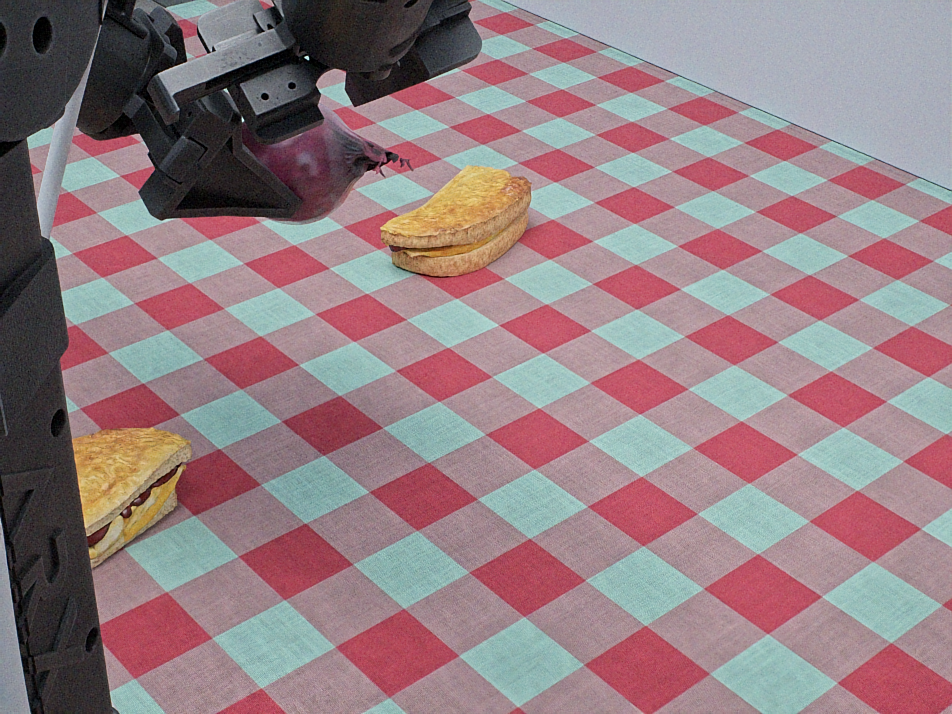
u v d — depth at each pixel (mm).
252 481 789
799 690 672
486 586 725
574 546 751
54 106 249
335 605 711
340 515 767
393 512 770
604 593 722
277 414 840
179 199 656
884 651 694
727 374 885
